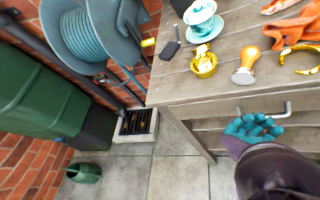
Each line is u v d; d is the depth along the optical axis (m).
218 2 0.614
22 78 1.063
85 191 1.495
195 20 0.493
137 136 1.474
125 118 1.674
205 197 1.108
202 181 1.158
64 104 1.248
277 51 0.430
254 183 0.109
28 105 1.067
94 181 1.470
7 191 1.374
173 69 0.546
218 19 0.549
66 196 1.550
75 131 1.315
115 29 0.640
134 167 1.413
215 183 1.122
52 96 1.187
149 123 1.492
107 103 1.679
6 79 1.012
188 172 1.221
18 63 1.062
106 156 1.590
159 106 0.542
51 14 0.648
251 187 0.110
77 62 0.708
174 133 1.412
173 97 0.490
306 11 0.429
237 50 0.479
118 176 1.434
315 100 0.419
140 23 0.868
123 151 1.534
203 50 0.482
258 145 0.169
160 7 0.803
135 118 1.578
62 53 0.657
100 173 1.500
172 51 0.566
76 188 1.548
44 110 1.134
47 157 1.563
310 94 0.402
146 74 1.230
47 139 1.422
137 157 1.447
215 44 0.524
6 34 1.078
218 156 1.193
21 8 0.920
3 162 1.355
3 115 1.029
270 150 0.146
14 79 1.035
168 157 1.334
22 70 1.070
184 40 0.592
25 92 1.059
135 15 0.742
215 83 0.456
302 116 0.606
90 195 1.456
